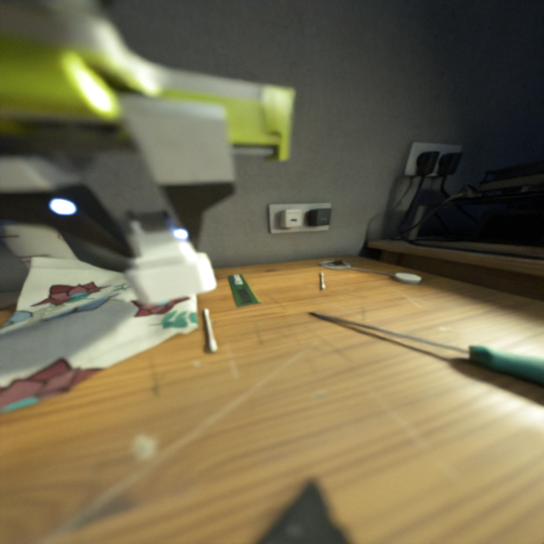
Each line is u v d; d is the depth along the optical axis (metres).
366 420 0.081
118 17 0.205
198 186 0.080
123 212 0.296
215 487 0.062
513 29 0.308
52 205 0.065
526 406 0.084
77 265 0.257
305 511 0.055
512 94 0.363
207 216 0.332
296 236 0.398
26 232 0.211
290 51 0.253
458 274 0.303
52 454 0.074
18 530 0.055
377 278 0.268
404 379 0.100
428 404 0.087
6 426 0.085
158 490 0.062
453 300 0.189
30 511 0.059
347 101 0.299
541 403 0.085
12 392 0.100
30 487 0.064
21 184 0.056
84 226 0.076
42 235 0.223
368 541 0.051
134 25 0.210
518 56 0.331
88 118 0.053
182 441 0.076
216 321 0.169
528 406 0.084
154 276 0.098
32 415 0.090
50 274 0.228
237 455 0.071
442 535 0.051
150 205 0.301
